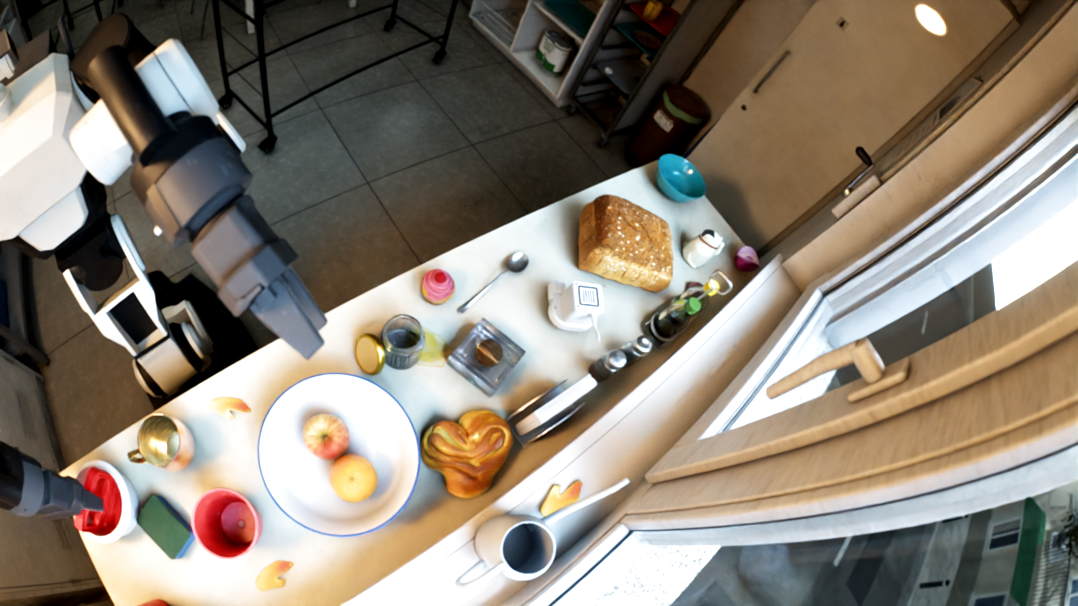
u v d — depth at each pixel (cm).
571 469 66.9
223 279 27.8
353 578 60.1
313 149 196.5
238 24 219.2
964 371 22.8
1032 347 17.3
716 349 86.1
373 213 192.3
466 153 223.9
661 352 97.0
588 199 109.5
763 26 187.0
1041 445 13.1
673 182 122.8
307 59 221.4
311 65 220.1
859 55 118.4
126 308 72.0
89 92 38.9
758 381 71.2
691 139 261.0
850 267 80.2
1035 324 17.3
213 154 26.7
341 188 192.5
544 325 90.7
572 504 57.7
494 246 94.9
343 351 75.7
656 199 118.0
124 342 70.7
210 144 26.6
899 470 24.0
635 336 96.5
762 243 194.7
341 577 59.5
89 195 48.0
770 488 37.3
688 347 83.9
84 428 111.0
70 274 57.5
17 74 29.2
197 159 25.6
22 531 57.5
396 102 225.5
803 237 121.3
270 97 201.8
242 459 61.9
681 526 47.4
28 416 86.8
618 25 204.4
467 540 57.7
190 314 117.2
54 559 66.0
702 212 122.5
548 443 80.6
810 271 99.8
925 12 88.7
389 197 198.4
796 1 165.1
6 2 95.6
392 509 61.3
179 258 153.1
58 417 106.8
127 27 37.2
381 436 70.2
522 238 98.0
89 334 125.1
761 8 181.8
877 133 128.3
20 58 30.1
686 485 54.3
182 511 54.2
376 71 232.1
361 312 79.8
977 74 75.9
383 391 67.3
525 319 89.9
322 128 203.4
